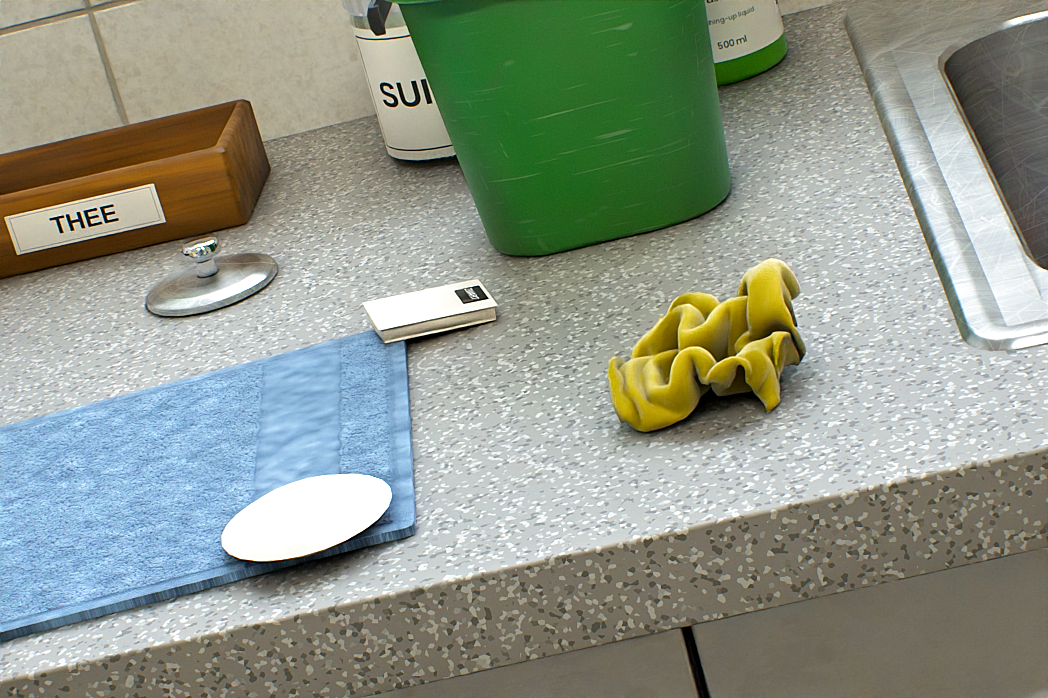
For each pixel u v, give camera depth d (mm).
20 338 1350
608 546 971
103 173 1422
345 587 994
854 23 1468
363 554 1016
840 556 971
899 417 1007
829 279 1150
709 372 1039
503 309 1216
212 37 1542
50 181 1510
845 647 1031
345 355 1201
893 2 1490
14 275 1446
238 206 1422
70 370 1287
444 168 1429
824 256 1176
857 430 1006
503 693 1041
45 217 1430
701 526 967
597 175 1243
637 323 1159
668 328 1079
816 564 973
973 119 1406
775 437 1019
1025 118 1423
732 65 1429
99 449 1172
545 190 1246
